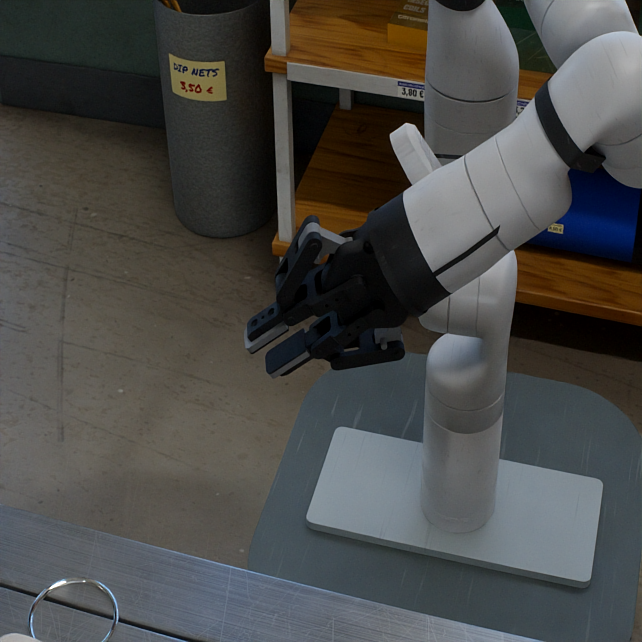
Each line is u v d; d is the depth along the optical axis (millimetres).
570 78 863
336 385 1691
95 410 2107
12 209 2514
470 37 1140
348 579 1462
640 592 1815
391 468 1570
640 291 2103
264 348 2208
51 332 2248
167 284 2337
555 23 917
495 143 894
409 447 1594
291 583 942
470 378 1365
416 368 1711
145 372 2171
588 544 1475
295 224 2219
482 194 886
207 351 2205
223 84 2237
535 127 874
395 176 2348
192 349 2210
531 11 956
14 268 2380
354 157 2394
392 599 1440
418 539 1489
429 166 947
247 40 2211
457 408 1387
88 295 2319
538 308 2269
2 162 2634
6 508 998
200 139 2306
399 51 2018
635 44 841
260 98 2298
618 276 2132
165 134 2691
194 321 2262
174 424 2081
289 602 930
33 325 2263
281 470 1585
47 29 2655
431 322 1334
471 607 1429
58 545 970
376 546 1496
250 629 913
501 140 891
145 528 1925
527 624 1409
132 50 2622
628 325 2231
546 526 1497
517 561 1461
